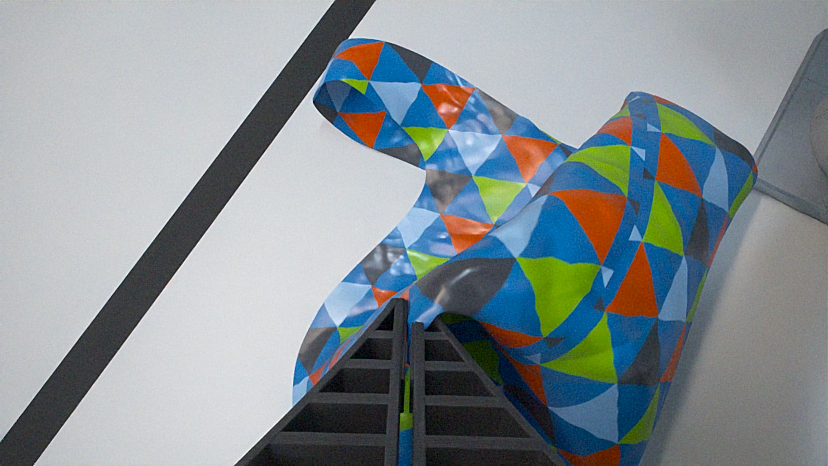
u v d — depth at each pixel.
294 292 0.312
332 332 0.301
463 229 0.310
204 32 0.367
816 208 0.289
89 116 0.356
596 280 0.168
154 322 0.314
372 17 0.359
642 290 0.184
